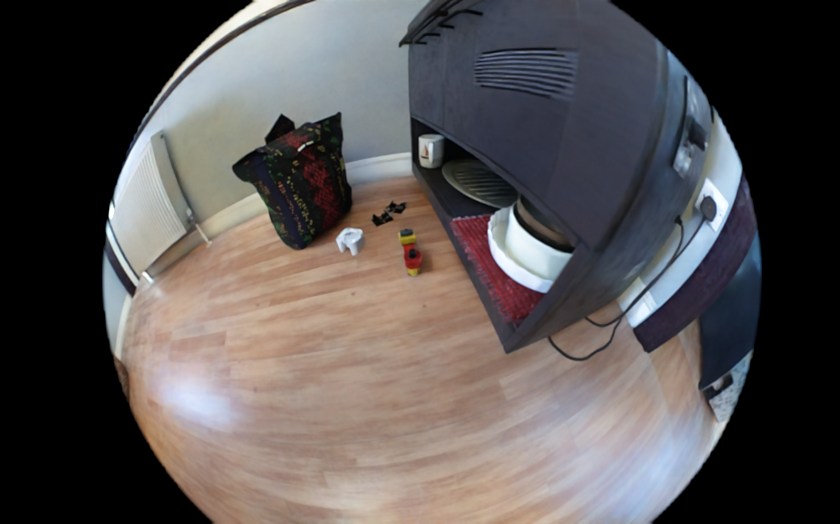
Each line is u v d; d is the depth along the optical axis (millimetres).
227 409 240
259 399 282
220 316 391
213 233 639
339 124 484
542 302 220
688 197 132
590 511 110
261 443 219
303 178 425
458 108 275
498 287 355
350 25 259
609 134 81
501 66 141
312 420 280
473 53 166
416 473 236
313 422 278
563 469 211
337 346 381
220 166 457
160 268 484
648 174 77
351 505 178
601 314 424
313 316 421
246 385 293
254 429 234
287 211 452
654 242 199
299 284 476
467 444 271
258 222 677
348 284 479
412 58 382
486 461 248
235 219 665
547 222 404
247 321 395
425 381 346
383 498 198
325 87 449
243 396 275
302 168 419
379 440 273
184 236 529
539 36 71
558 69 85
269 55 220
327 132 443
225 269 508
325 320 416
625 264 204
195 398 213
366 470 233
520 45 97
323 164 459
